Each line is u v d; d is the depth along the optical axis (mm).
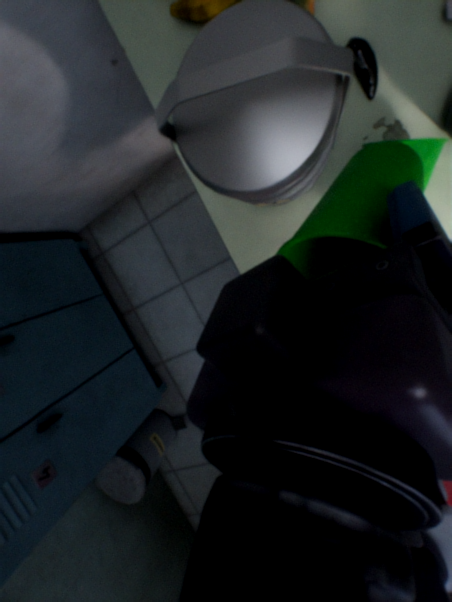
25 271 1056
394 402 62
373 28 336
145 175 1206
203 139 236
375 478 63
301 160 221
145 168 1146
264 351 82
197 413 111
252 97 215
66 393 1006
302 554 56
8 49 487
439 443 67
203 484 1637
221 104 223
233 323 86
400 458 65
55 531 1147
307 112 210
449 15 308
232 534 64
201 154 241
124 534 1381
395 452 65
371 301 81
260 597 54
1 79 529
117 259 1407
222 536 65
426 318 69
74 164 888
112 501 1395
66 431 954
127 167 1068
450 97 332
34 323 1007
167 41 404
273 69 169
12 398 857
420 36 326
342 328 82
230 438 75
